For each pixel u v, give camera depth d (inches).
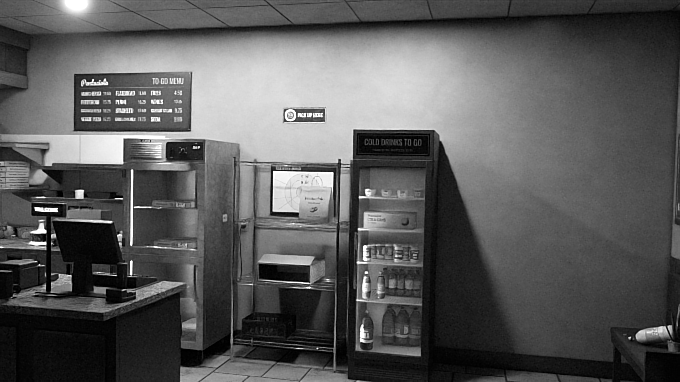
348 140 208.01
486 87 196.87
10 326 117.76
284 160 213.56
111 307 111.76
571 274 192.55
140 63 225.43
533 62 193.29
